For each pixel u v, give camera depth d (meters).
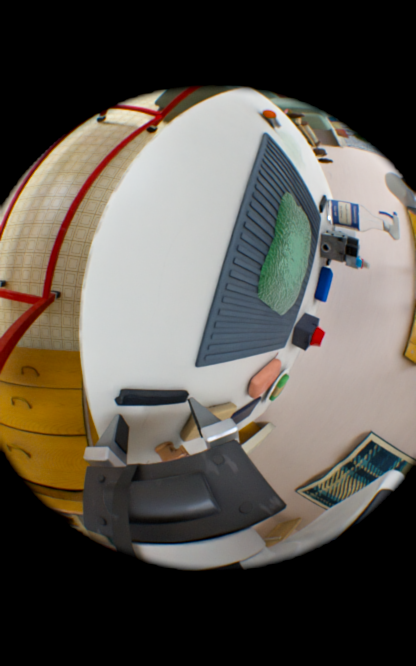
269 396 0.404
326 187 0.221
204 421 0.091
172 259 0.103
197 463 0.056
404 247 0.145
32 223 0.200
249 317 0.180
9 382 0.146
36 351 0.381
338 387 0.375
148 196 0.070
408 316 0.182
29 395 0.204
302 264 0.208
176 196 0.081
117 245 0.075
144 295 0.101
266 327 0.219
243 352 0.205
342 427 0.325
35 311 0.245
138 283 0.095
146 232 0.082
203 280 0.128
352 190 0.248
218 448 0.065
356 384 0.326
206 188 0.089
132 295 0.096
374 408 0.249
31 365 0.303
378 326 0.284
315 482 0.293
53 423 0.210
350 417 0.313
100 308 0.084
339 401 0.361
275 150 0.088
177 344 0.139
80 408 0.330
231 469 0.051
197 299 0.132
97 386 0.099
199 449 0.308
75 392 0.372
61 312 0.528
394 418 0.163
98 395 0.102
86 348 0.085
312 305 0.384
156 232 0.087
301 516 0.229
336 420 0.351
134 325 0.105
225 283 0.137
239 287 0.148
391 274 0.227
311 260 0.251
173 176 0.070
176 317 0.126
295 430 0.462
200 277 0.125
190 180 0.078
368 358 0.306
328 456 0.322
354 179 0.207
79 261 0.508
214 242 0.118
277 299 0.196
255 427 0.567
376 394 0.257
